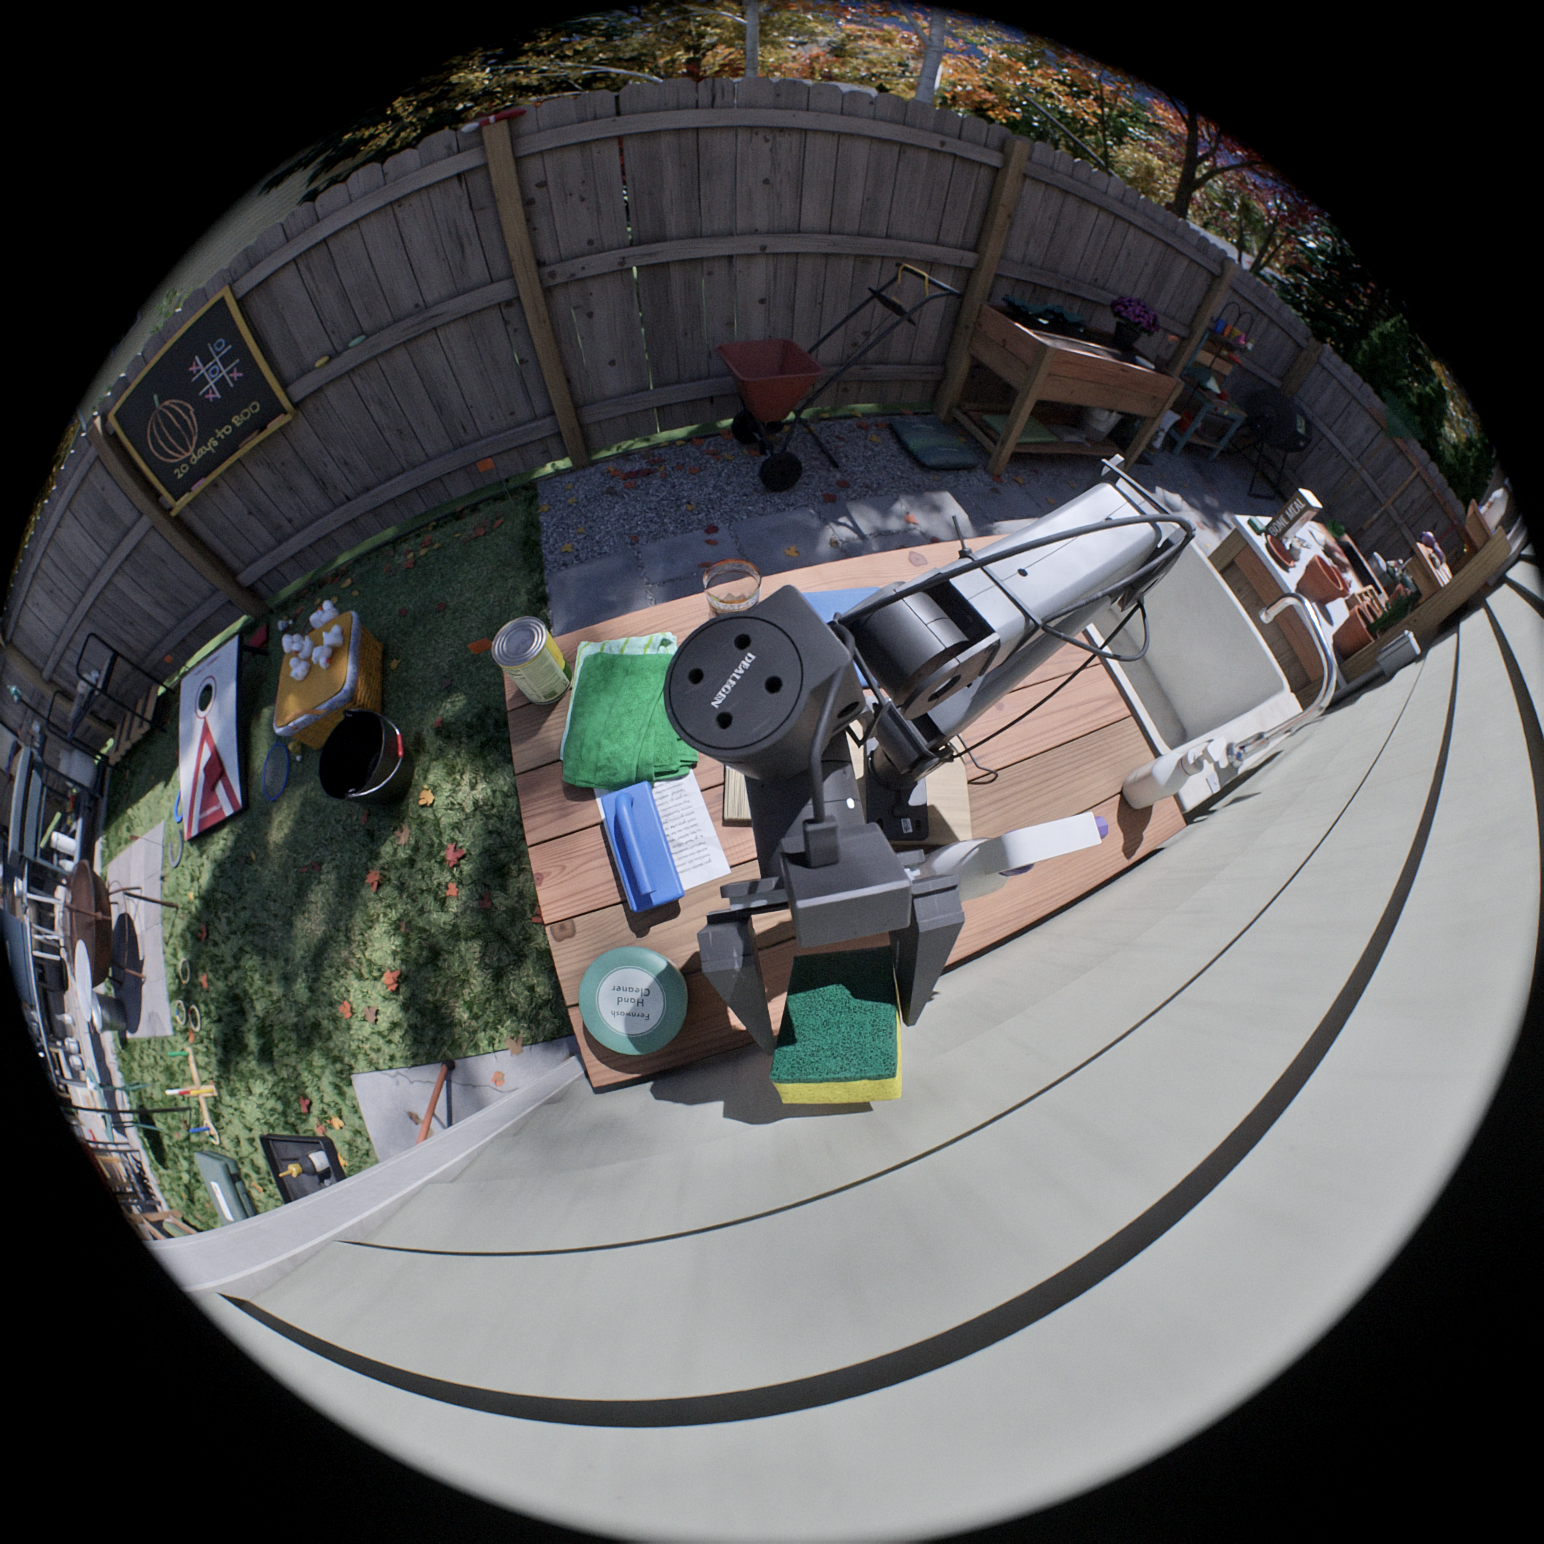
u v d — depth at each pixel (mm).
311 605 1734
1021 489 2099
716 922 257
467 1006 1191
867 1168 185
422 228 682
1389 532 1666
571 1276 122
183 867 1217
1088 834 294
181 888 1181
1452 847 79
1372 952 100
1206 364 1940
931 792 572
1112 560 237
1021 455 2236
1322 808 289
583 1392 58
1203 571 823
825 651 168
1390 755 234
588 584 1745
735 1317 96
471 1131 346
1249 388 2177
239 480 1086
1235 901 261
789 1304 99
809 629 171
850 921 158
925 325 1801
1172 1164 92
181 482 813
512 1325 87
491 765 1475
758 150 822
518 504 1934
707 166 862
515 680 548
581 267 1131
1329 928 140
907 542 1882
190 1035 919
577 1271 126
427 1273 110
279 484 1261
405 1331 65
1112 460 243
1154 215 906
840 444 2137
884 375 2049
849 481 2020
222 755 1313
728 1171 215
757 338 1723
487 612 1698
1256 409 2048
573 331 1410
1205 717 946
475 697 1562
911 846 558
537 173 683
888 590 245
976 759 601
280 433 1065
